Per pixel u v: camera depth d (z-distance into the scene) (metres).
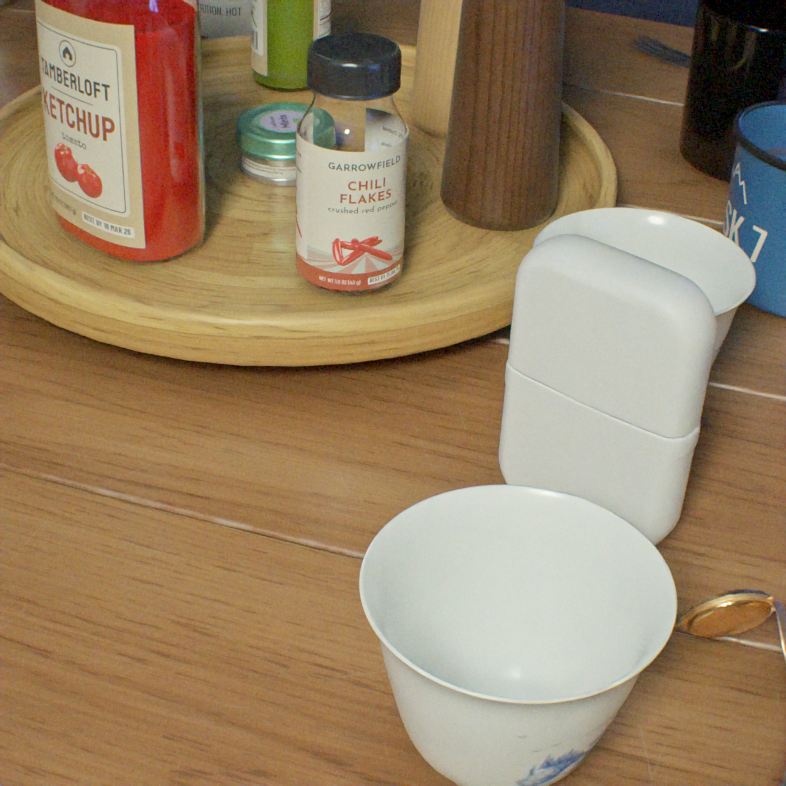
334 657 0.449
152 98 0.552
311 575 0.482
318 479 0.526
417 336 0.565
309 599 0.472
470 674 0.427
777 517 0.516
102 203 0.584
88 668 0.440
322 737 0.420
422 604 0.411
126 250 0.593
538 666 0.426
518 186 0.624
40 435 0.542
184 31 0.547
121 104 0.551
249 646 0.452
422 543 0.404
